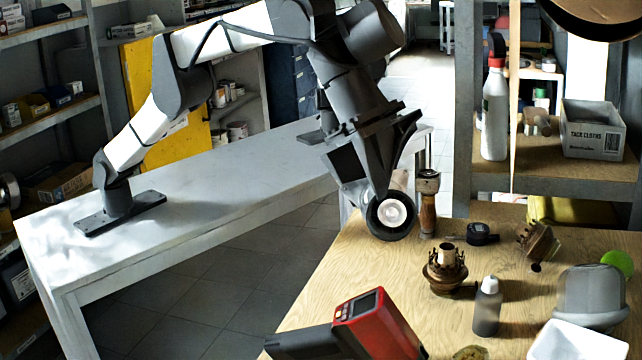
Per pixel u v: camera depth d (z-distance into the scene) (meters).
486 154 0.984
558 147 1.024
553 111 2.879
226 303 2.173
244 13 0.649
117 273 0.814
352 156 0.669
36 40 2.138
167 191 1.072
